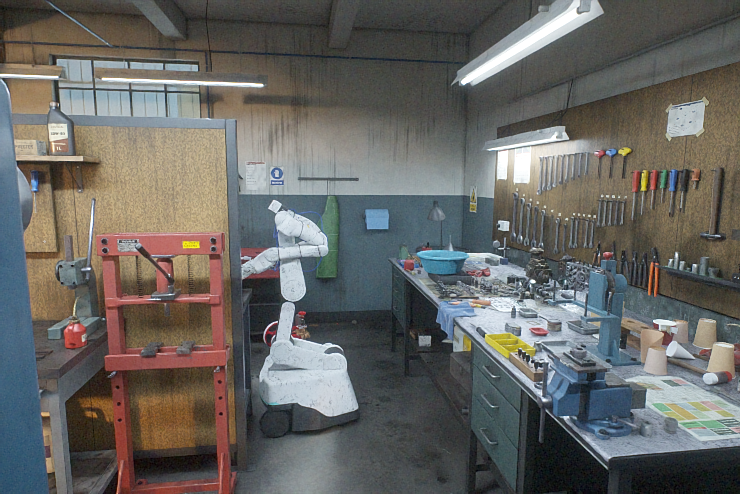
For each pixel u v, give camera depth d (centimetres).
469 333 222.5
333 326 518.7
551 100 343.1
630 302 260.0
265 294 501.9
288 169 501.6
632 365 181.5
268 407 288.2
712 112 204.4
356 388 364.1
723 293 200.1
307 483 249.4
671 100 227.1
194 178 233.3
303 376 294.4
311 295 524.8
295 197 506.9
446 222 535.8
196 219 236.2
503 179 418.9
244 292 302.5
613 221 270.8
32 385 28.7
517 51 200.7
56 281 230.7
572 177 308.6
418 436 296.3
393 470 261.2
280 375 295.6
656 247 237.8
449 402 305.2
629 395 133.3
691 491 214.8
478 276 344.2
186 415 249.8
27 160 206.3
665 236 231.9
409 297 377.3
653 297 242.8
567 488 184.3
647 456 121.9
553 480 182.8
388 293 537.7
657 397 153.4
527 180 373.7
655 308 241.5
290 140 497.6
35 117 219.3
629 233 257.6
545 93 351.4
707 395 155.2
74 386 195.6
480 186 483.0
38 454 29.2
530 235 370.3
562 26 174.9
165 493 224.3
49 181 220.4
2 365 25.9
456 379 333.7
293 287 296.1
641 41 251.4
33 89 455.4
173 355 212.3
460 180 531.2
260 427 290.9
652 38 243.5
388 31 496.5
